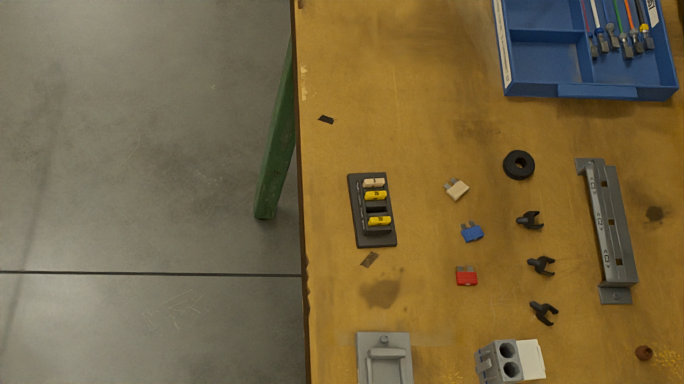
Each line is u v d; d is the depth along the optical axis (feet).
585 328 2.284
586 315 2.298
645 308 2.313
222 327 5.214
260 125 5.767
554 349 2.257
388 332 2.221
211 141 5.704
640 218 2.417
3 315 5.181
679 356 2.266
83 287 5.272
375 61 2.579
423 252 2.347
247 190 5.577
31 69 5.854
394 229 2.344
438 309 2.285
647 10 2.668
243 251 5.412
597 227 2.335
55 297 5.239
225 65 5.938
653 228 2.407
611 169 2.406
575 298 2.315
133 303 5.247
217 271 5.352
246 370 5.119
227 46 5.999
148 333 5.179
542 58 2.596
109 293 5.265
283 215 5.520
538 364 2.095
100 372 5.074
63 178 5.550
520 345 2.115
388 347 2.205
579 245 2.376
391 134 2.485
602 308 2.308
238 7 6.131
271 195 5.081
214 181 5.591
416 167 2.447
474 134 2.498
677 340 2.283
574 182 2.452
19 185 5.516
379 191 2.315
